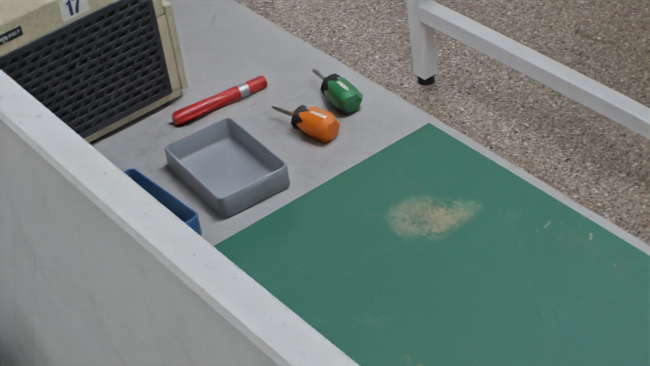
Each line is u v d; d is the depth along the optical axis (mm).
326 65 1668
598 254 1327
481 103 3047
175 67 1615
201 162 1533
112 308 546
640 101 2980
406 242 1378
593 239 1346
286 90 1634
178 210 1448
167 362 518
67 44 1502
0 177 599
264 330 431
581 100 2683
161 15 1568
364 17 3409
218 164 1525
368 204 1435
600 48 3170
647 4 3305
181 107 1633
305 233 1410
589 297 1280
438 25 2964
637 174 2775
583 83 2676
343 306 1314
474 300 1297
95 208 501
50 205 551
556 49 3188
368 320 1294
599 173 2794
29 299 665
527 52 2790
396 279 1335
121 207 492
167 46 1593
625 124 2605
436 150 1496
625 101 2610
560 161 2842
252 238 1414
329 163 1506
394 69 3201
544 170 2825
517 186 1428
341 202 1444
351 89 1564
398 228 1398
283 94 1628
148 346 529
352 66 3233
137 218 485
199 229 1421
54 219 556
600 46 3177
